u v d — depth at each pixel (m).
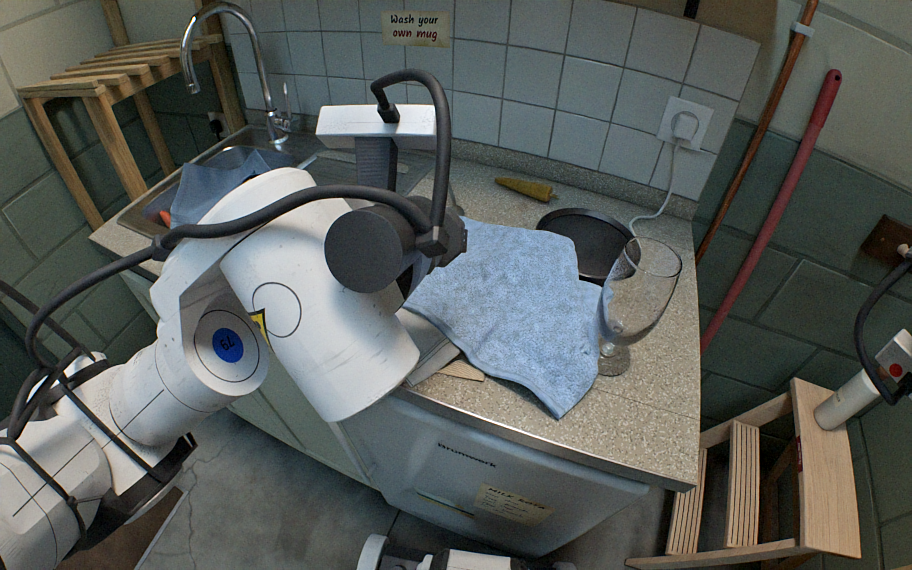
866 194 0.538
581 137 0.708
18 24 0.590
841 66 0.434
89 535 0.183
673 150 0.653
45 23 0.658
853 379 0.628
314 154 0.839
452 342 0.473
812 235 0.642
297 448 1.135
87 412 0.206
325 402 0.178
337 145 0.278
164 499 1.055
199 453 1.193
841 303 0.701
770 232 0.617
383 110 0.240
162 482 0.236
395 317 0.202
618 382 0.474
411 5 0.634
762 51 0.483
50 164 0.836
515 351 0.490
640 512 1.148
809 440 0.685
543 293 0.534
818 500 0.592
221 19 0.777
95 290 1.113
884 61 0.392
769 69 0.496
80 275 1.041
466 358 0.487
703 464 1.056
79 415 0.209
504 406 0.448
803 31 0.416
